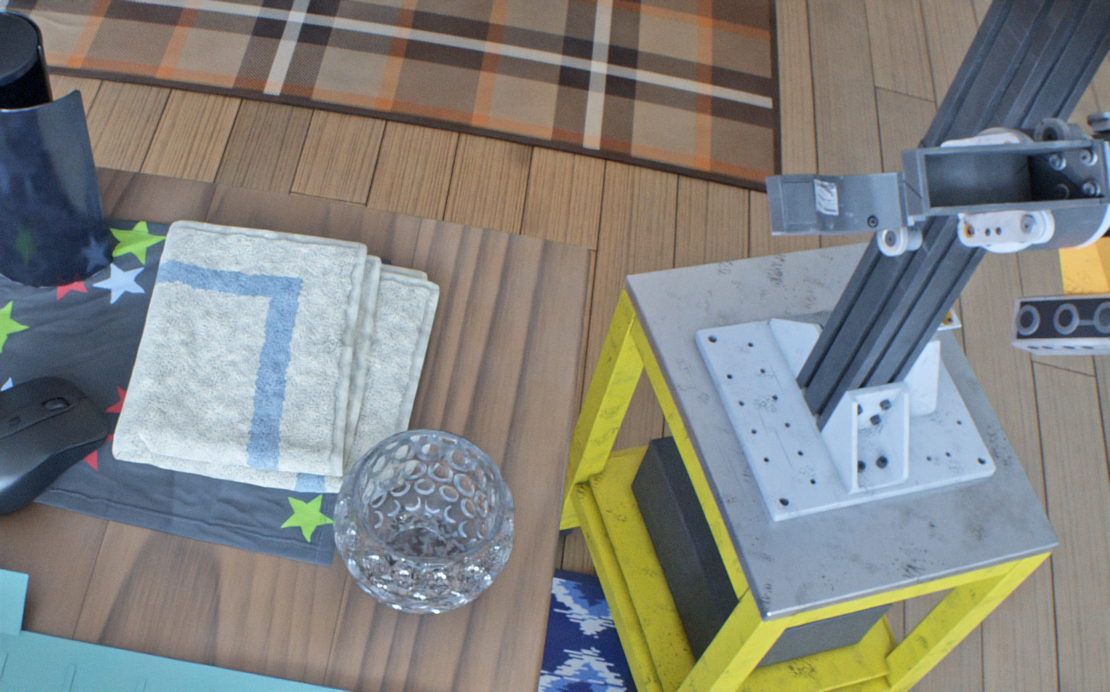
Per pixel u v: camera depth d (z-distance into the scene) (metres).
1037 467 1.696
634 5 2.103
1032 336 0.588
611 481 1.497
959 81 0.824
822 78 2.045
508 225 1.867
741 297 1.219
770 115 1.988
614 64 2.030
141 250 0.862
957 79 0.825
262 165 1.914
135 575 0.752
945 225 0.883
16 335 0.829
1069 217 0.519
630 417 1.717
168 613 0.742
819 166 1.946
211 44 2.032
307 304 0.825
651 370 1.219
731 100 2.001
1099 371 1.779
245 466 0.777
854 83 2.043
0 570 0.729
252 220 0.876
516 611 0.745
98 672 0.720
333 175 1.906
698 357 1.184
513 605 0.747
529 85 2.000
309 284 0.832
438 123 1.955
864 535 1.100
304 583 0.752
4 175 0.747
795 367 1.158
